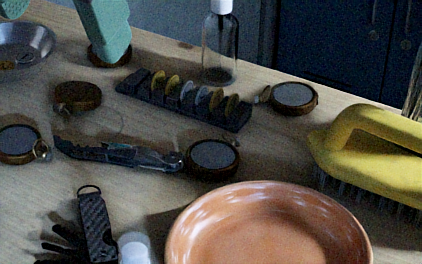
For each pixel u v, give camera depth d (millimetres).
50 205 640
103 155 695
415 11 1755
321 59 1972
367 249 557
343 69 1950
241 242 591
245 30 1830
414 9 1754
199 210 604
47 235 610
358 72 1930
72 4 1163
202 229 603
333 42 1926
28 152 680
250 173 674
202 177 663
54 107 724
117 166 682
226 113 717
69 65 818
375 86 1923
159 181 666
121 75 802
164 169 675
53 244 592
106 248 578
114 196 650
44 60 792
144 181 666
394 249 592
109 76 801
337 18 1883
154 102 755
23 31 849
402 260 582
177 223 584
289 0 1932
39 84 789
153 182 665
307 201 615
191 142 711
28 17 906
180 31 1521
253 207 623
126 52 818
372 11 1819
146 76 776
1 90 780
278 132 722
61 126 730
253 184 622
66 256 591
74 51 842
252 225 608
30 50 837
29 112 749
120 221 625
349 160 632
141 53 838
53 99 767
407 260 581
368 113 607
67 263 579
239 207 621
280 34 2001
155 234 612
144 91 755
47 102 763
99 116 744
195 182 665
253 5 1830
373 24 1836
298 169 678
